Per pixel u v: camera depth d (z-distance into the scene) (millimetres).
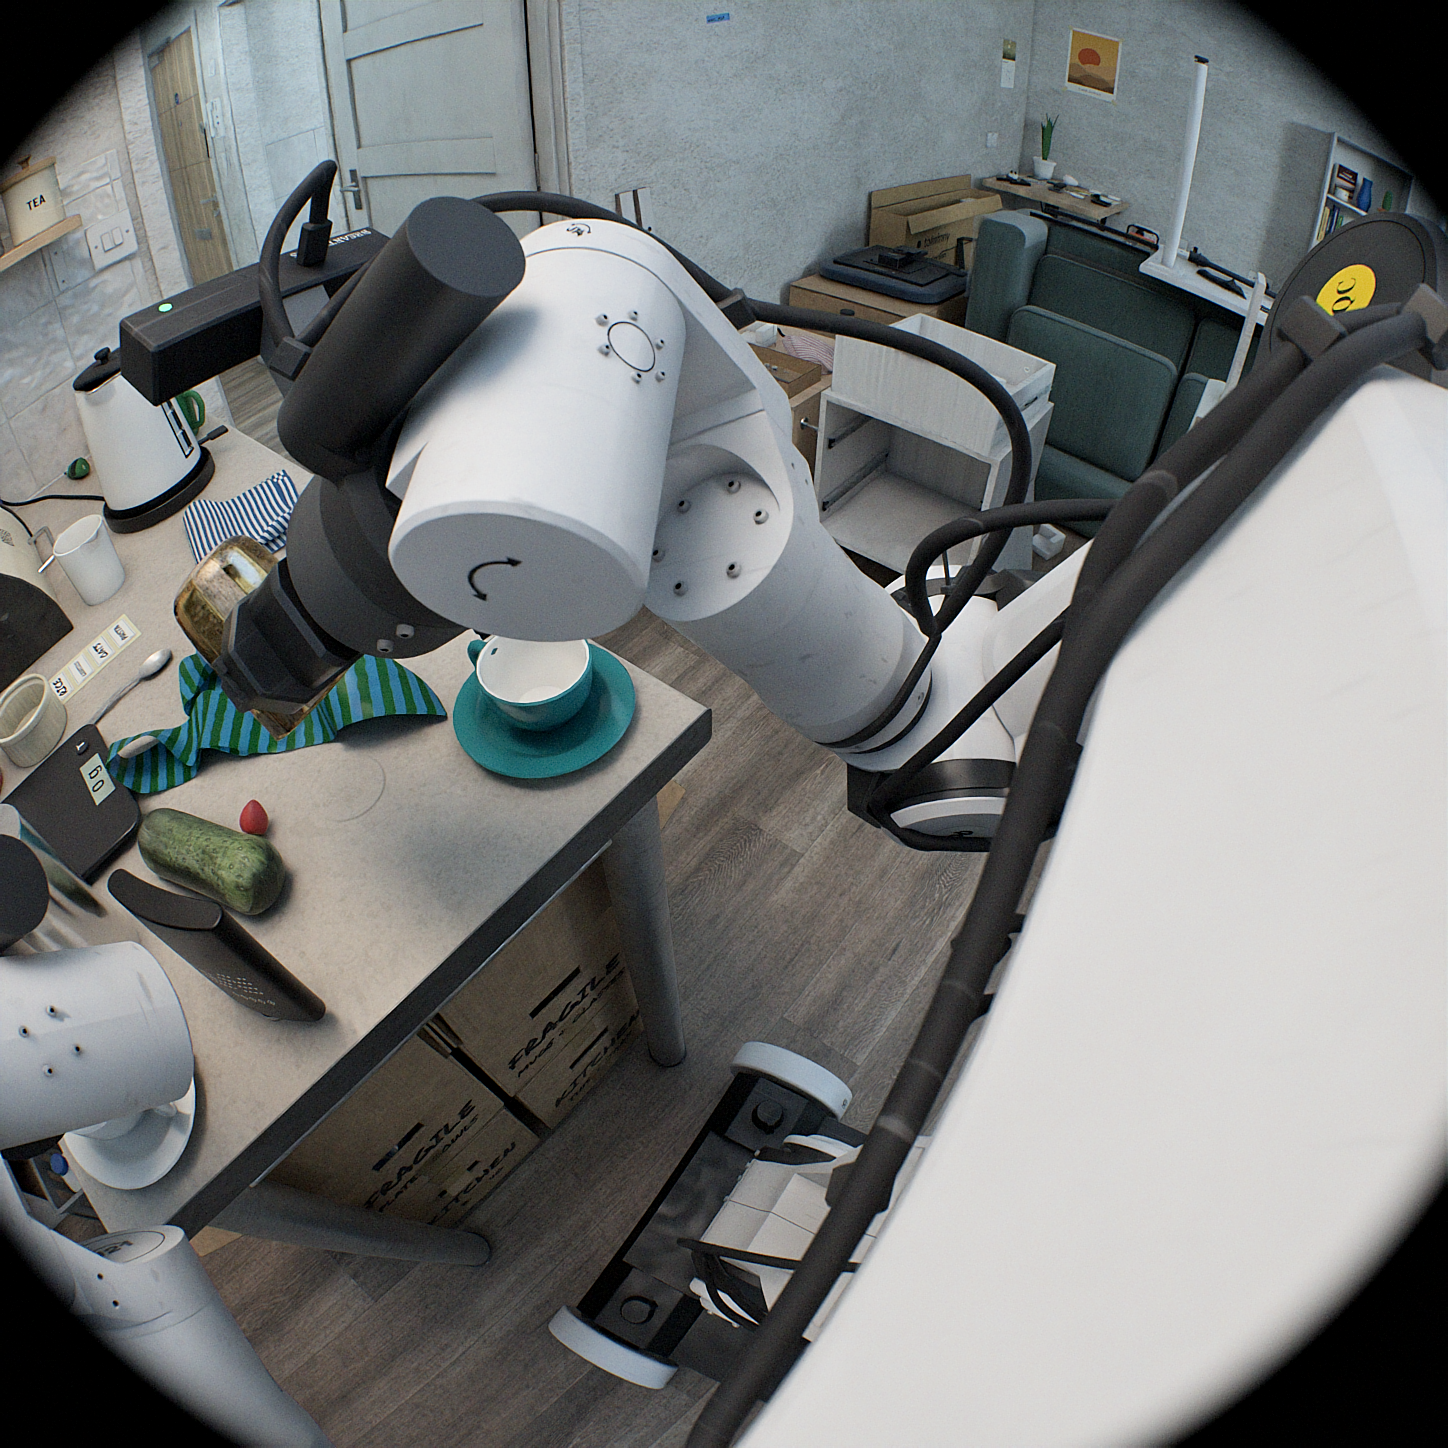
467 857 526
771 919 1465
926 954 1406
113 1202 326
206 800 552
